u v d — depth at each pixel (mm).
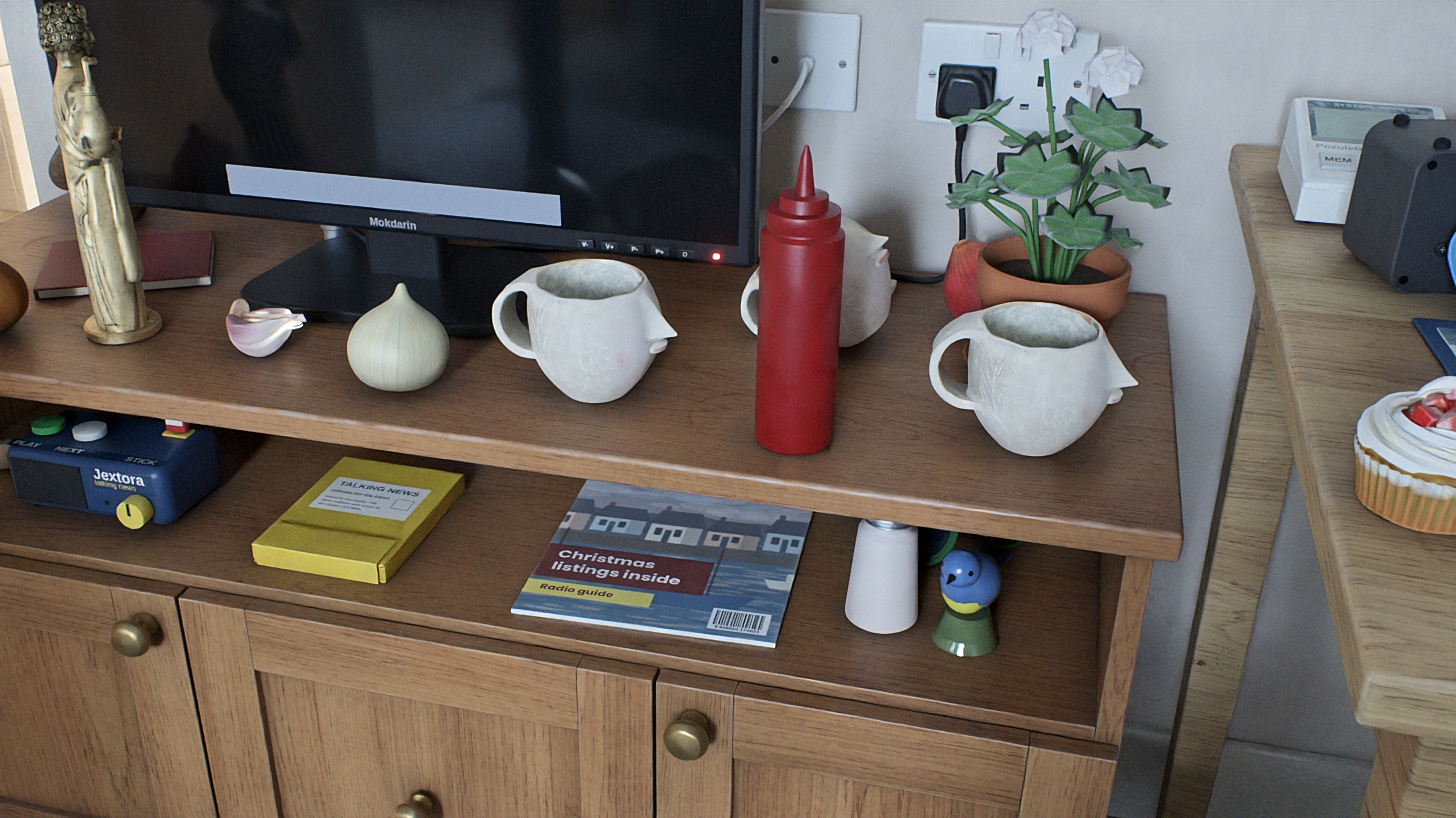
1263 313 874
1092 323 943
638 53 1055
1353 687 533
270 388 1043
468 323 1125
